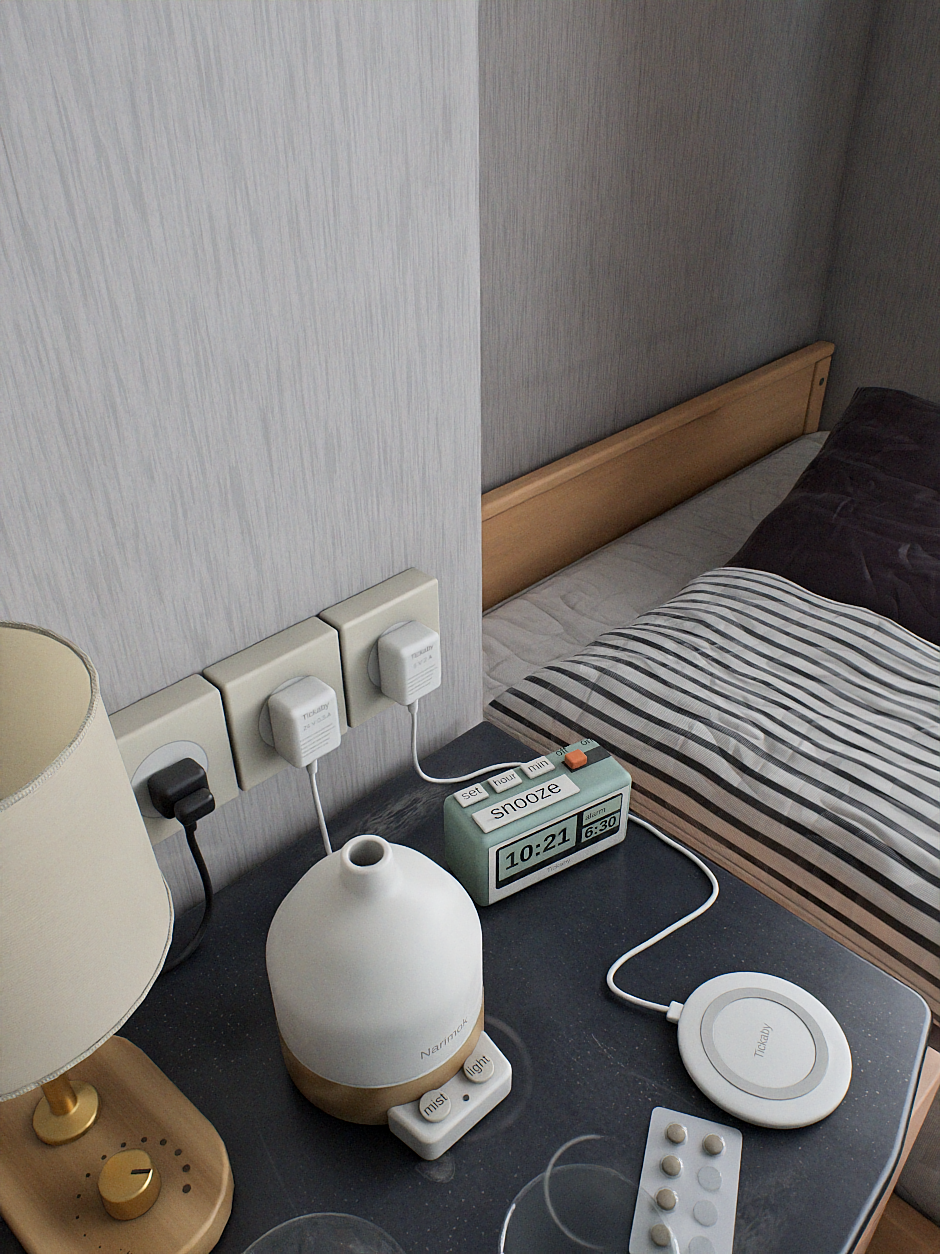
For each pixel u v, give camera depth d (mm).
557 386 1234
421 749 777
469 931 499
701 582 1052
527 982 585
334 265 542
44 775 332
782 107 1339
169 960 601
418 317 600
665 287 1312
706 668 901
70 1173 472
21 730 447
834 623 957
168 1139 485
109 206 445
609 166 1143
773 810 761
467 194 589
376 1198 484
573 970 591
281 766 632
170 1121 492
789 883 748
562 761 649
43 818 337
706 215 1313
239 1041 555
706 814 791
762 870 764
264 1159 500
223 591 577
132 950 396
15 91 401
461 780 725
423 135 550
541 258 1124
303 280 532
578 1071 538
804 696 872
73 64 412
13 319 435
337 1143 507
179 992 582
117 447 494
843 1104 521
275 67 474
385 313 580
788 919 621
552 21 1000
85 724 353
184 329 494
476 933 504
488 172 1018
